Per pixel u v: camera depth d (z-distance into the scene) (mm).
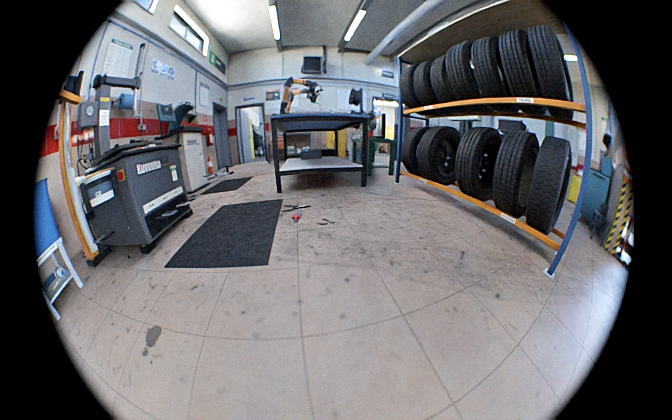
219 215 1145
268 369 288
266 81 4362
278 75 4357
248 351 324
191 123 2633
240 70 3953
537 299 313
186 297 445
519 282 428
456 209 1214
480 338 297
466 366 240
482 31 472
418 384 238
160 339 260
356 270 641
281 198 1494
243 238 848
